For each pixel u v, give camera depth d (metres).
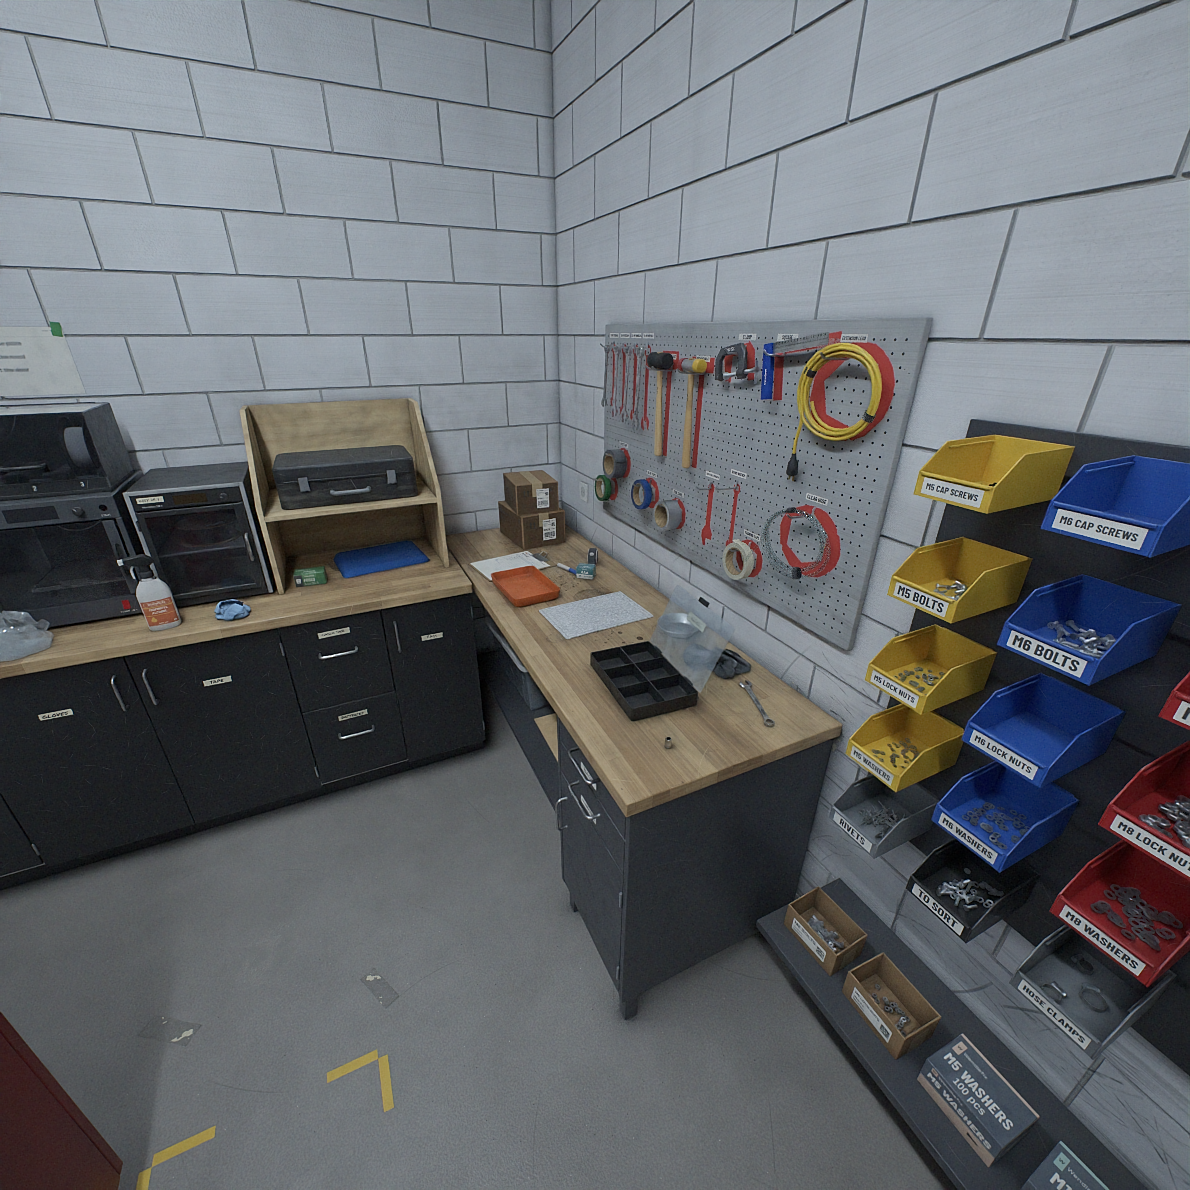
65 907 1.935
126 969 1.747
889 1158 1.350
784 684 1.594
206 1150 1.361
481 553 2.535
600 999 1.670
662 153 1.685
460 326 2.426
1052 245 0.873
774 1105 1.442
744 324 1.480
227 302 2.060
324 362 2.264
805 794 1.523
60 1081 1.486
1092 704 0.916
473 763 2.583
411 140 2.101
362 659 2.158
